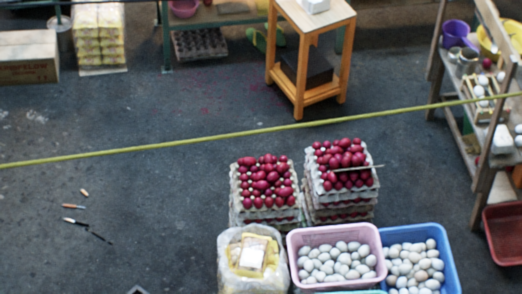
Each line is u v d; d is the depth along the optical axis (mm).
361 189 4454
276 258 4251
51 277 4625
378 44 5819
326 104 5464
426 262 4258
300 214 4421
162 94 5480
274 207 4362
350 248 4298
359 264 4220
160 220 4874
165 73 5592
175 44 5681
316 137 5290
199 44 5668
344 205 4526
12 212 4882
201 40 5707
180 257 4725
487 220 4829
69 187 5002
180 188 5019
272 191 4405
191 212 4914
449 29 5001
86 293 4569
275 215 4414
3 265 4663
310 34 4913
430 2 5631
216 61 5677
